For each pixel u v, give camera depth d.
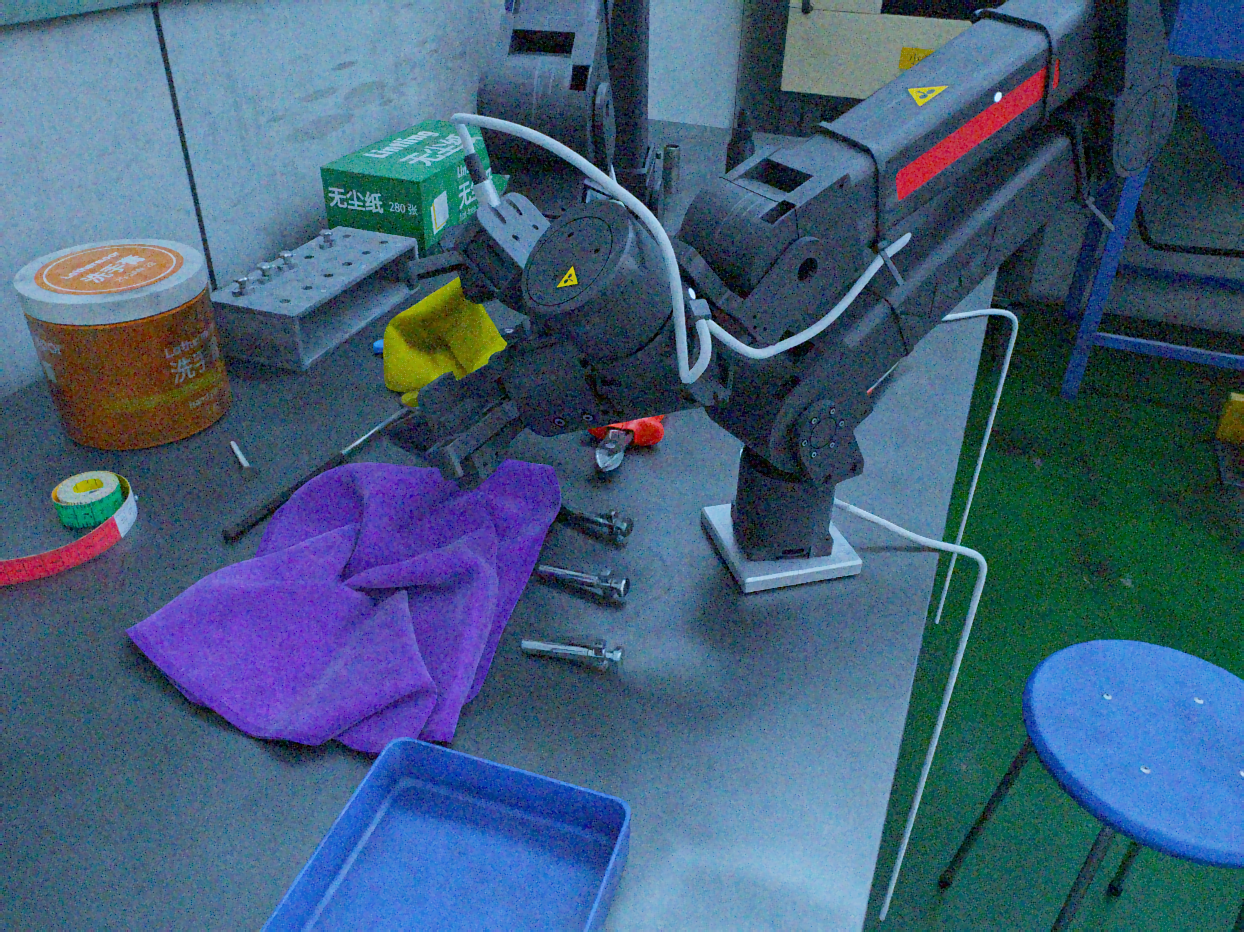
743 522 0.607
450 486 0.647
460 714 0.508
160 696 0.514
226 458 0.708
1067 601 1.890
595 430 0.737
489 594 0.548
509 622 0.569
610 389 0.483
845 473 0.565
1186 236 2.889
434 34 1.253
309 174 1.088
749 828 0.454
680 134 1.520
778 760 0.488
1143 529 2.098
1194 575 1.969
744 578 0.591
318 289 0.842
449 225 1.062
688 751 0.492
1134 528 2.100
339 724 0.483
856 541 0.644
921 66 0.523
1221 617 1.862
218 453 0.714
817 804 0.467
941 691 1.680
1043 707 1.050
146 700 0.511
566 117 0.549
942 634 1.802
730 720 0.510
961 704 1.656
